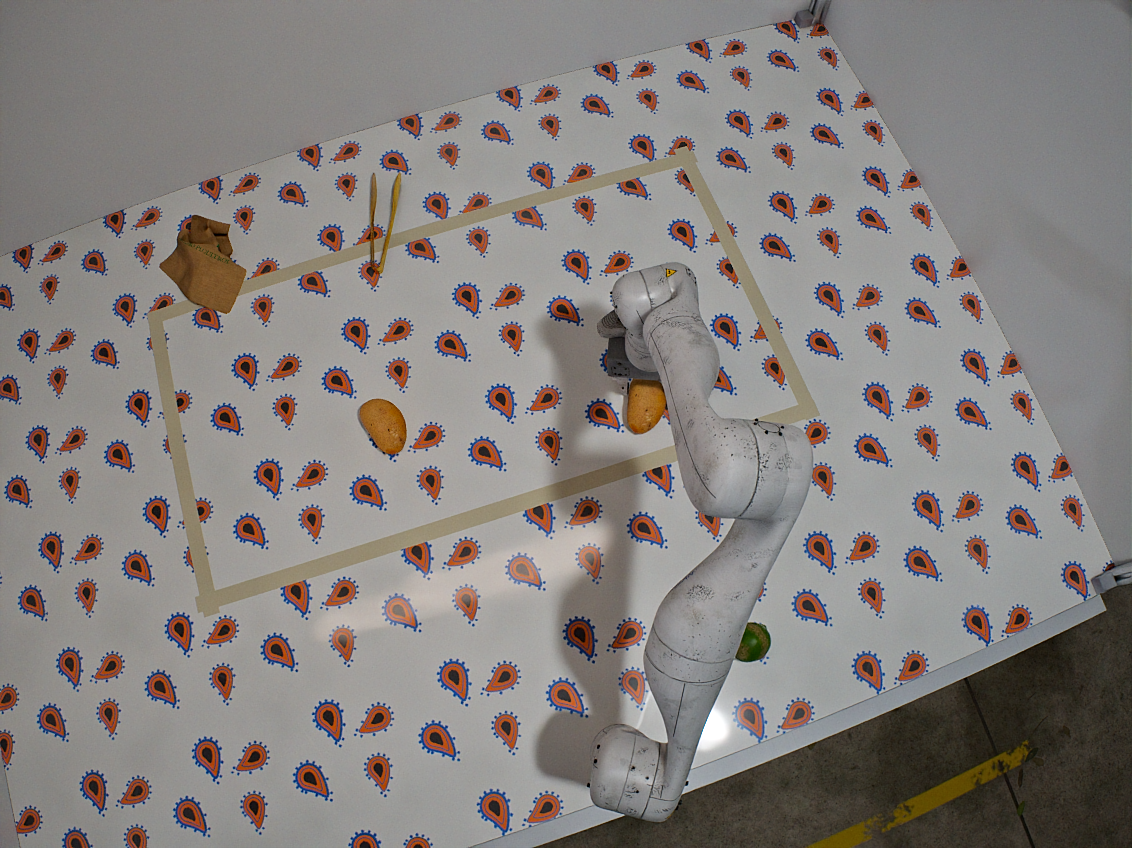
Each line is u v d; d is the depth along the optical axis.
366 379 1.371
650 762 0.881
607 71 1.573
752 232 1.457
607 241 1.451
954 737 1.958
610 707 1.207
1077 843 1.863
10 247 1.447
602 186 1.487
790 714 1.201
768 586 1.261
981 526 1.288
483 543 1.284
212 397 1.362
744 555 0.758
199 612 1.250
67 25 1.068
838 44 1.592
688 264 1.436
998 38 1.140
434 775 1.176
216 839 1.143
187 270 1.415
